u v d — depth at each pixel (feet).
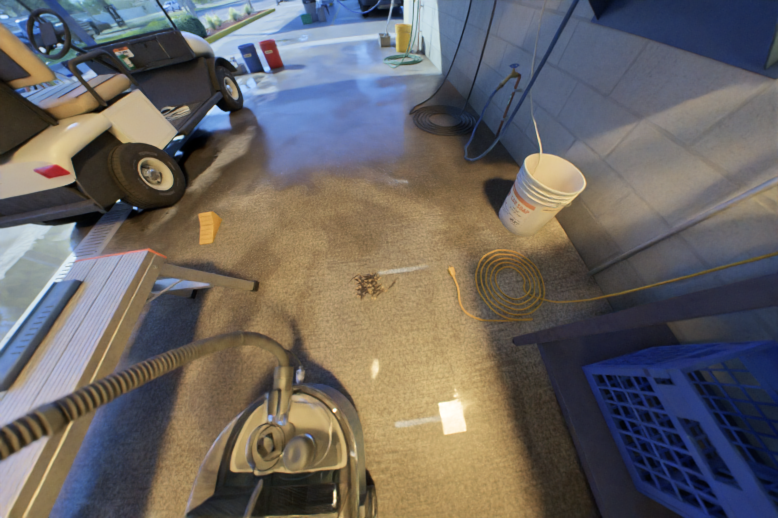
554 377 1.909
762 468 1.222
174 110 5.098
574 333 1.632
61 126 2.705
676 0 1.619
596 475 1.478
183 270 2.107
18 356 1.190
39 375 1.176
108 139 3.242
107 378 0.645
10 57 2.165
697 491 1.051
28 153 2.404
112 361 1.364
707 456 1.461
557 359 1.992
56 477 0.989
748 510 0.851
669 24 1.707
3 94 2.253
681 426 1.130
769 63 1.213
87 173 2.929
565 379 1.888
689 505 1.088
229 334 1.185
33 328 1.297
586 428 1.659
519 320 2.779
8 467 0.912
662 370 1.232
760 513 0.812
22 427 0.445
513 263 3.295
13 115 2.341
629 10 1.986
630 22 2.006
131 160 3.462
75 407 0.539
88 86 2.776
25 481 0.888
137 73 5.353
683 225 1.865
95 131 2.915
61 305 1.436
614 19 2.148
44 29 3.565
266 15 28.996
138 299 1.617
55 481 0.982
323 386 2.118
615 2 2.093
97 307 1.450
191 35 4.944
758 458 1.416
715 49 1.467
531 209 3.013
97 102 2.965
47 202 3.043
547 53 2.272
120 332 1.447
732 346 1.286
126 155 3.383
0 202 2.852
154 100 5.590
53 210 3.081
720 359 1.143
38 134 2.602
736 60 1.374
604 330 1.353
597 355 1.978
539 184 2.637
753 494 0.835
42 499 0.924
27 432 0.448
